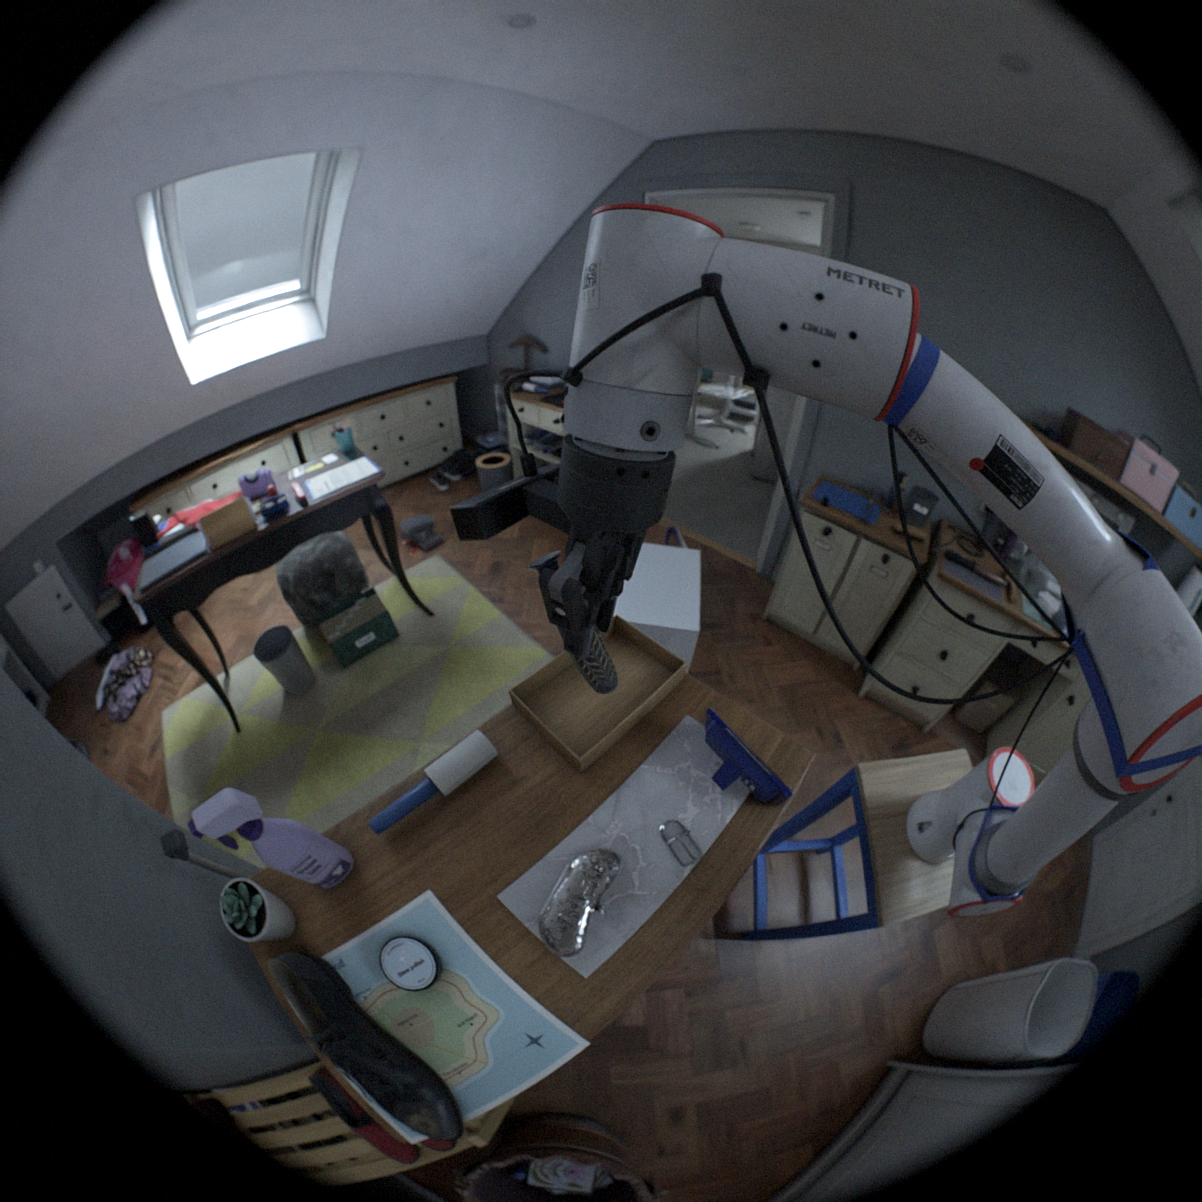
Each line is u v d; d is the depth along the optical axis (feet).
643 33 1.636
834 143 3.053
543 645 5.916
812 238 10.732
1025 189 1.644
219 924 0.670
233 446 6.408
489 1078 0.472
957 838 1.113
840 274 0.456
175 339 3.246
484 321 9.124
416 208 4.270
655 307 0.590
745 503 9.609
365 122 2.287
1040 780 2.907
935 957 1.756
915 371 0.672
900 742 4.329
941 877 1.212
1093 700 0.475
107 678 3.233
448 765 1.525
